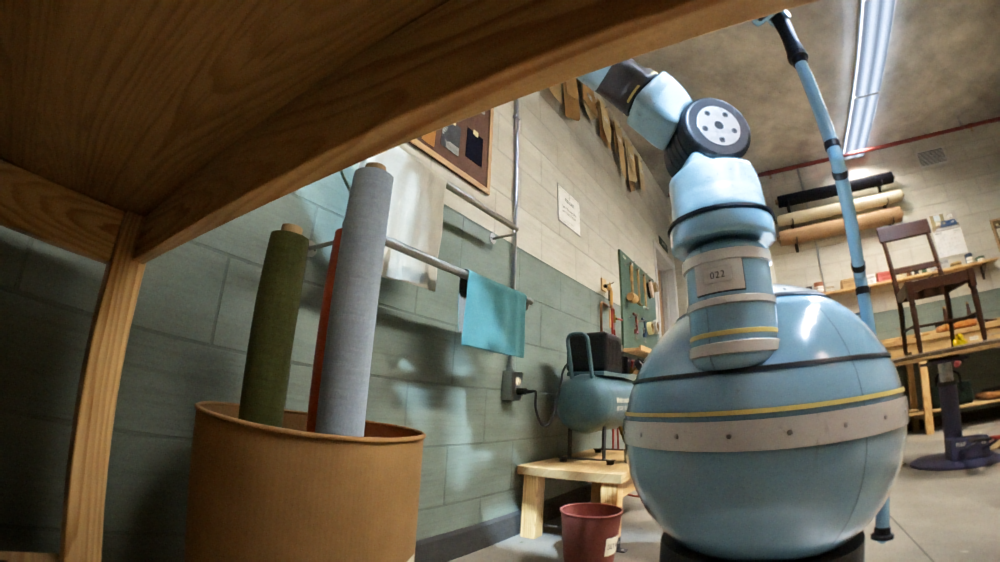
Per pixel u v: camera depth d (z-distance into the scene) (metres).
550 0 0.174
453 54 0.201
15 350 0.492
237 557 0.413
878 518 0.572
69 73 0.271
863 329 0.525
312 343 1.017
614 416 1.644
